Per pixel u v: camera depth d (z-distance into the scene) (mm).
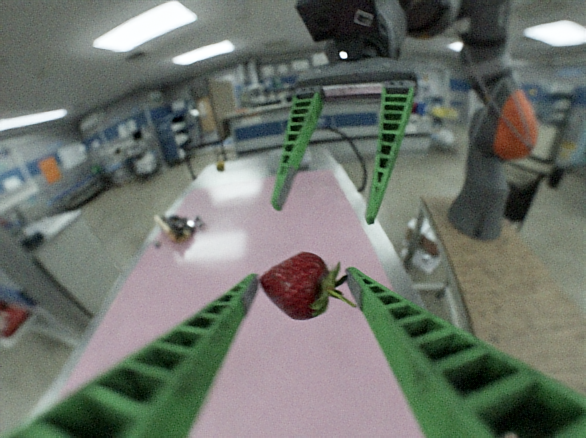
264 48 4150
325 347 282
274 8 1985
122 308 364
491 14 208
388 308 59
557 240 1042
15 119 1723
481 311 321
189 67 4209
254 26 2562
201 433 164
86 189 4468
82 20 886
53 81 1504
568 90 1746
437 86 6313
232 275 451
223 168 1186
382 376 220
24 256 562
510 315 279
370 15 113
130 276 463
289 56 4741
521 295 303
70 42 1052
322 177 858
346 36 142
